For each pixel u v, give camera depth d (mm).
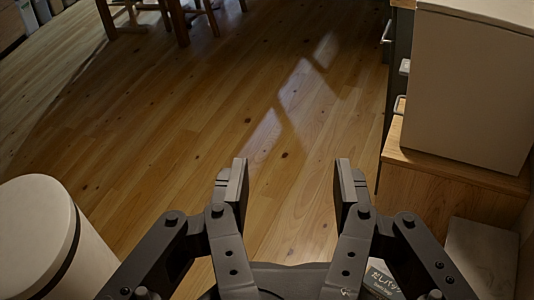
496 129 741
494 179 808
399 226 147
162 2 2539
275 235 1451
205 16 2811
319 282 128
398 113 906
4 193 794
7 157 2006
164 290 146
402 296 843
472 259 745
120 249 1485
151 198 1652
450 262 129
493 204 837
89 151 1924
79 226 770
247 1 2904
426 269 127
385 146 929
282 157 1719
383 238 152
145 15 3018
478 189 831
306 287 127
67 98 2322
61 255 685
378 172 1381
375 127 1772
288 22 2571
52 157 1937
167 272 158
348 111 1871
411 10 883
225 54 2375
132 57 2538
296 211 1514
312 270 134
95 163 1854
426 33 679
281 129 1842
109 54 2634
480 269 725
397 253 153
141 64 2449
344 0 2738
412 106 816
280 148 1758
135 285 128
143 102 2146
